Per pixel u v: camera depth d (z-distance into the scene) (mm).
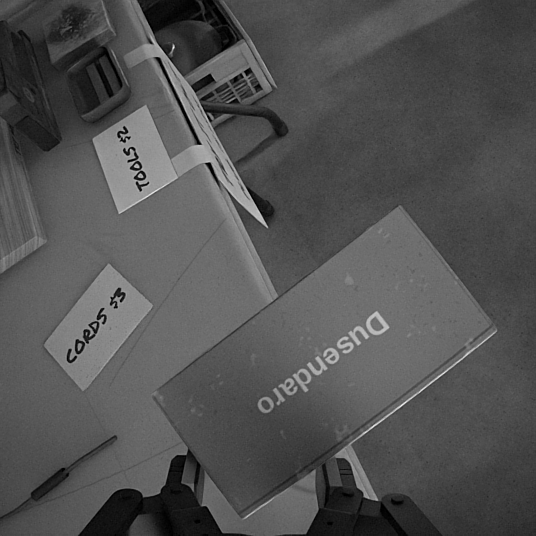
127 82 688
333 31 1560
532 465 1109
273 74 1569
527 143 1314
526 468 1111
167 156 650
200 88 1469
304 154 1467
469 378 1199
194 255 604
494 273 1249
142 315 599
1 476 591
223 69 1419
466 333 254
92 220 655
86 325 614
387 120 1432
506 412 1156
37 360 621
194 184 631
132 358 589
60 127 715
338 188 1413
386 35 1510
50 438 588
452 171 1346
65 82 738
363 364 258
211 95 1510
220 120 1557
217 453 262
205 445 263
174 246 614
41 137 685
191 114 701
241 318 569
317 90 1515
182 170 640
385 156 1405
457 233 1299
